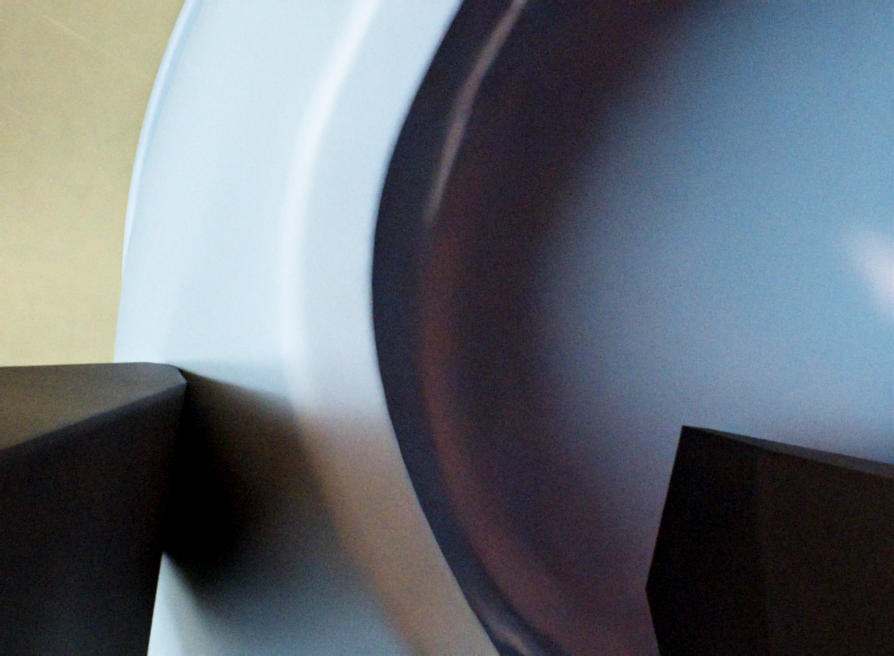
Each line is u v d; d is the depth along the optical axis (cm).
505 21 15.4
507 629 16.6
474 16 15.2
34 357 16.1
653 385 16.6
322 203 10.3
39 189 15.8
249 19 11.5
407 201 15.4
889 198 17.0
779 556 10.2
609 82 15.9
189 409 11.1
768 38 16.3
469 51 15.3
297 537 10.0
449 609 9.8
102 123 15.8
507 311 16.0
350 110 10.3
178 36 15.7
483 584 16.4
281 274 10.2
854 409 17.3
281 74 10.8
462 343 15.9
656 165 16.2
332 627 9.9
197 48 12.2
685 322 16.6
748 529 10.6
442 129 15.4
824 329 17.0
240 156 11.0
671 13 15.9
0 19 15.4
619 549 16.8
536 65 15.6
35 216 15.8
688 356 16.7
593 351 16.4
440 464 16.1
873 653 9.3
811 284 16.9
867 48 16.6
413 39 10.4
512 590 16.6
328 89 10.3
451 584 9.8
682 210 16.3
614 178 16.1
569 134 15.9
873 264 17.1
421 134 15.3
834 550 9.7
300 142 10.3
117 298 16.2
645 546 16.9
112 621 8.7
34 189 15.8
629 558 16.9
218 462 10.6
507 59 15.5
